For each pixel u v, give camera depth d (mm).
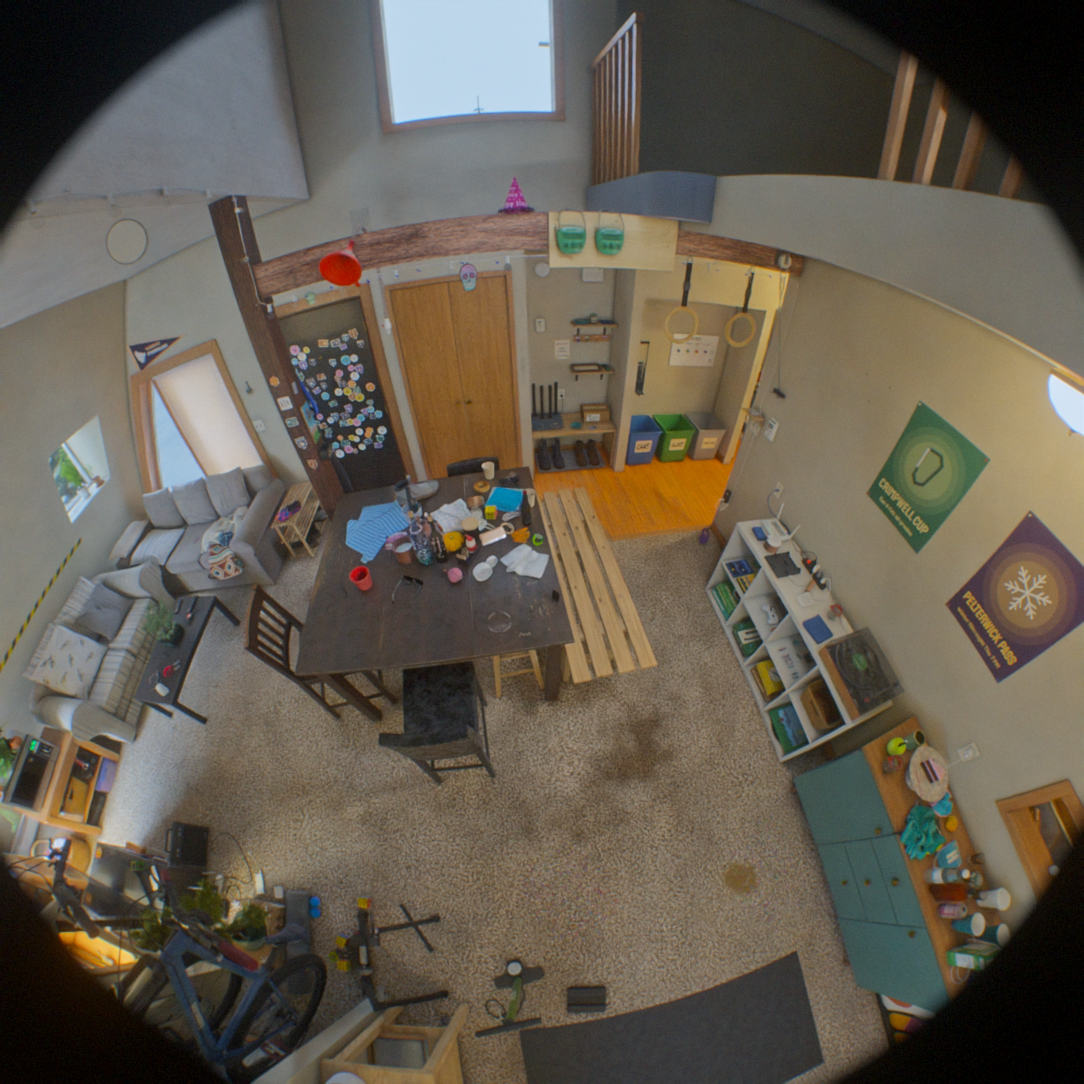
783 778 1851
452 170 1814
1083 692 459
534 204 2072
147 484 2998
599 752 2109
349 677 2474
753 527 2280
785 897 1341
